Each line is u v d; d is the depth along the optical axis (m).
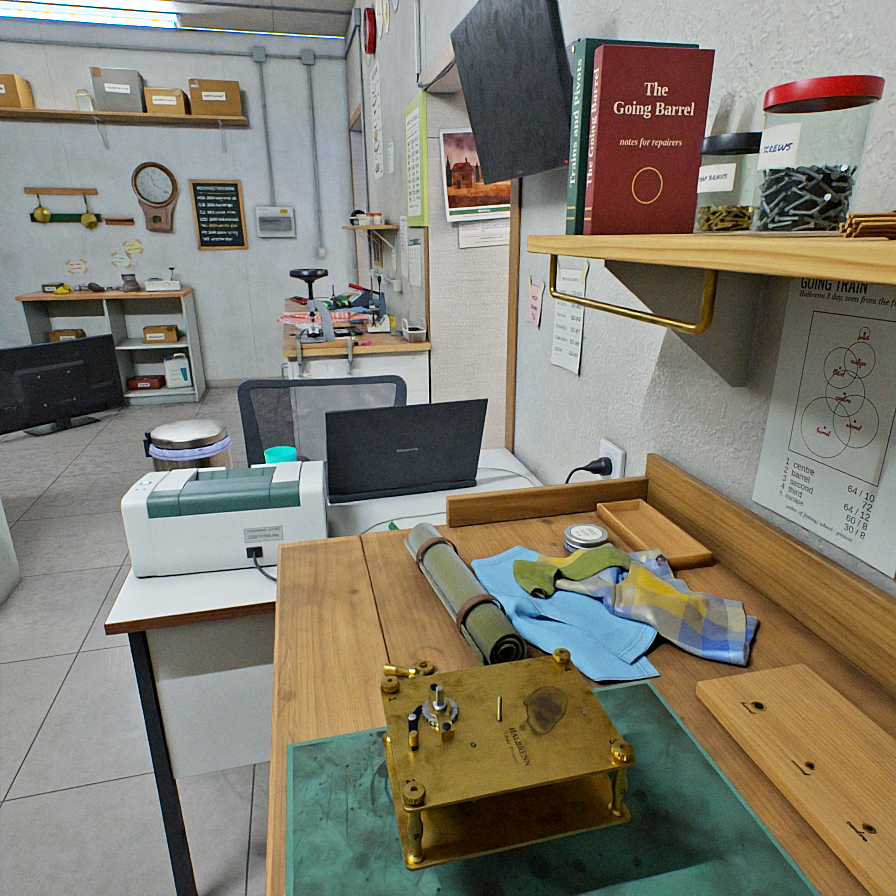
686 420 0.982
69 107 4.820
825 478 0.726
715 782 0.538
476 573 0.842
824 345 0.714
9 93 4.485
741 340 0.819
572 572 0.830
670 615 0.712
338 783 0.540
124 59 4.803
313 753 0.570
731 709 0.599
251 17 4.590
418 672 0.664
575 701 0.483
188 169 5.122
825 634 0.716
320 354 2.685
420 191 2.679
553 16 0.998
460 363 2.885
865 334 0.662
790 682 0.634
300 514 1.181
